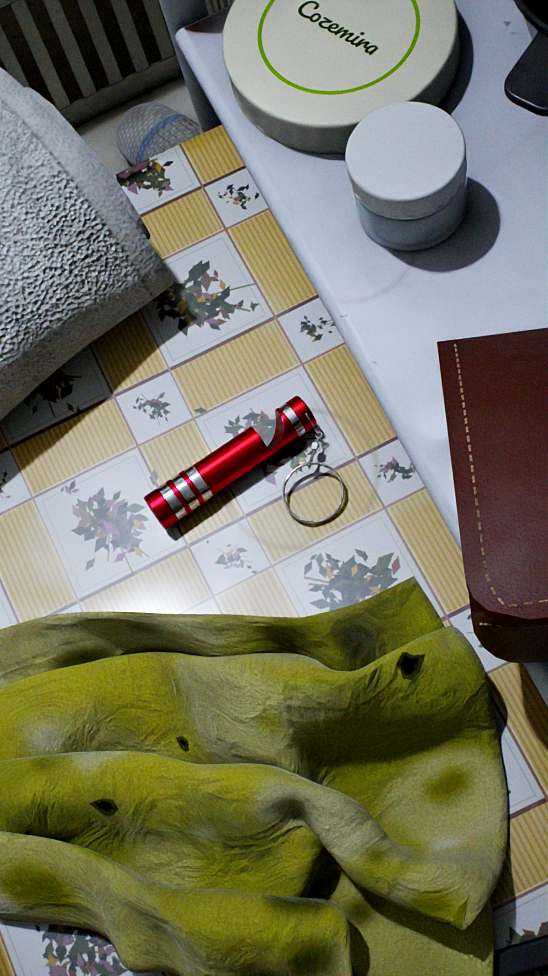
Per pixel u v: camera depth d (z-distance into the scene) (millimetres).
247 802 525
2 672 582
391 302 586
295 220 608
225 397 637
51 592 614
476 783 554
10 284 605
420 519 601
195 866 553
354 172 568
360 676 532
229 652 558
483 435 503
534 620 461
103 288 621
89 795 550
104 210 614
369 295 589
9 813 552
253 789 524
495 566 472
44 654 576
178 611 602
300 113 606
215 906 524
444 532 597
